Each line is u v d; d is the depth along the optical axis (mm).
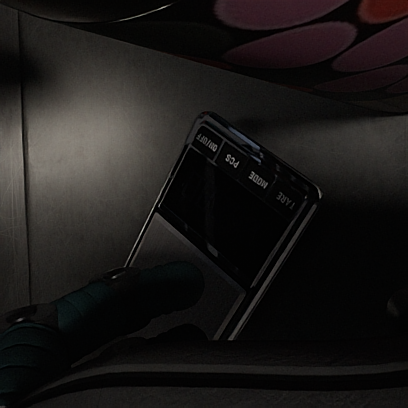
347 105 184
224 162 194
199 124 201
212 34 62
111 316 107
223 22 58
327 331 195
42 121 280
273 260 187
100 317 105
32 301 297
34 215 290
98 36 251
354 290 188
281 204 181
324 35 70
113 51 246
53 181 278
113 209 254
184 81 224
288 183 180
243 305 195
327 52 78
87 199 264
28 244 295
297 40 69
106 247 259
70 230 274
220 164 195
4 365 75
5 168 279
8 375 71
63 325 99
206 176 199
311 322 198
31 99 284
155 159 237
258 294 192
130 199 247
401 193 176
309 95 192
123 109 246
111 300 108
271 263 187
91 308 104
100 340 105
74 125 266
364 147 182
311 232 196
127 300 112
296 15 60
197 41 65
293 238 182
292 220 180
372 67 93
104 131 254
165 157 233
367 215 183
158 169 236
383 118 177
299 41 70
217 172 196
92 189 262
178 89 226
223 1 52
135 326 113
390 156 177
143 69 237
